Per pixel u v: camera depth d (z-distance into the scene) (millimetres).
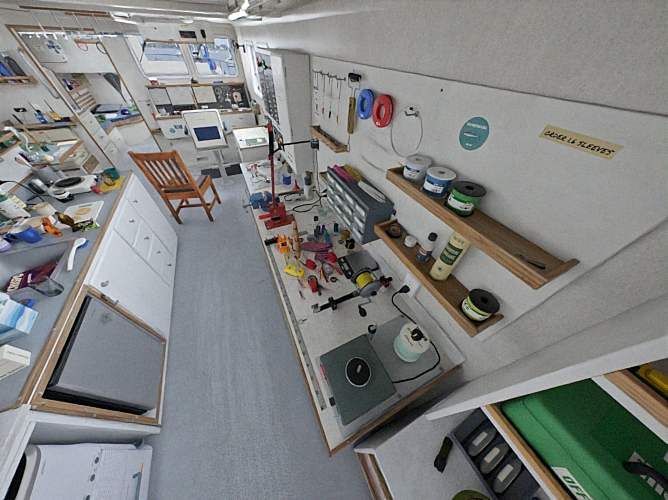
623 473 327
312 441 1338
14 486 705
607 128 360
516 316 587
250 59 3059
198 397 1487
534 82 432
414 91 678
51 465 794
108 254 1355
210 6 1234
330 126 1281
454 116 585
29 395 770
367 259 1237
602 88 360
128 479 1061
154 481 1208
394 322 987
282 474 1236
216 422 1394
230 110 3663
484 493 626
